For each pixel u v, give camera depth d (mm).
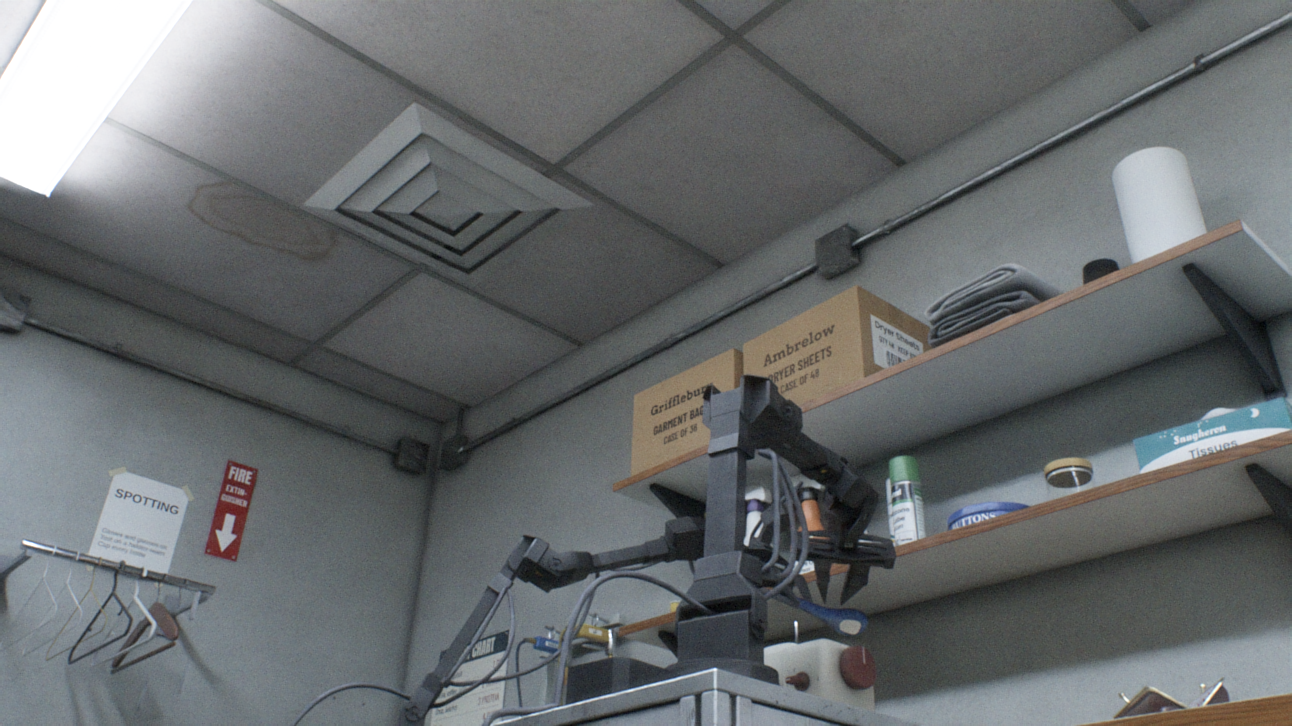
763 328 2831
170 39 2390
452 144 2634
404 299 3258
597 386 3299
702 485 2524
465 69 2443
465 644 1661
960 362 2014
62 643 2862
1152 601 1828
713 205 2827
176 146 2697
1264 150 1985
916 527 2024
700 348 2996
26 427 2996
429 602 3549
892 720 954
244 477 3367
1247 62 2078
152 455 3202
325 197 2834
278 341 3491
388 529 3647
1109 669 1838
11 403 2992
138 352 3287
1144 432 1951
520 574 1784
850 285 2652
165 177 2801
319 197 2839
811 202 2807
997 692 1972
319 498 3517
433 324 3369
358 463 3662
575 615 1082
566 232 2946
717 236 2944
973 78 2421
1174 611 1795
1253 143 2006
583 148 2654
